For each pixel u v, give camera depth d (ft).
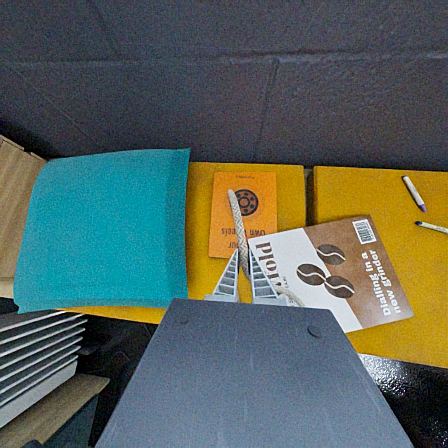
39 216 0.858
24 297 0.850
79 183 0.881
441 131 0.926
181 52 0.695
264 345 0.234
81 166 0.939
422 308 0.932
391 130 0.953
